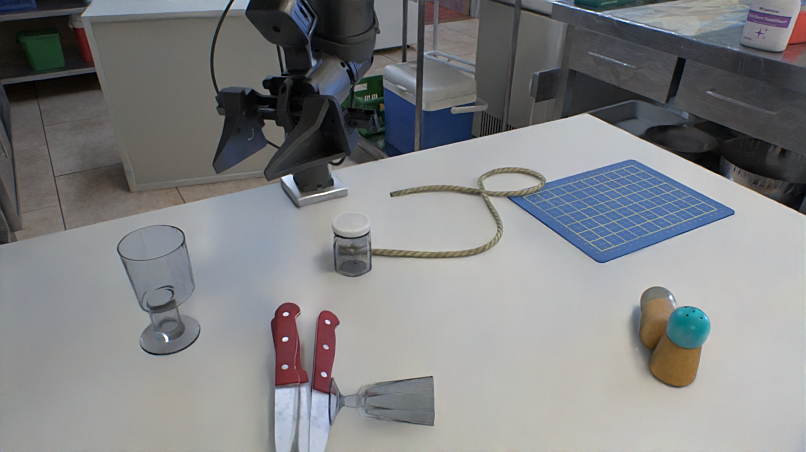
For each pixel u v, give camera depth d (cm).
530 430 56.8
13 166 246.4
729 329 69.5
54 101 352.6
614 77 176.3
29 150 294.2
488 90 259.9
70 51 379.7
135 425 56.6
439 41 481.0
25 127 318.8
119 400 59.2
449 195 96.2
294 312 66.5
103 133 313.4
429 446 55.1
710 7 181.2
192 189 262.4
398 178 101.1
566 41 191.2
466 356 65.1
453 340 67.2
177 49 234.9
